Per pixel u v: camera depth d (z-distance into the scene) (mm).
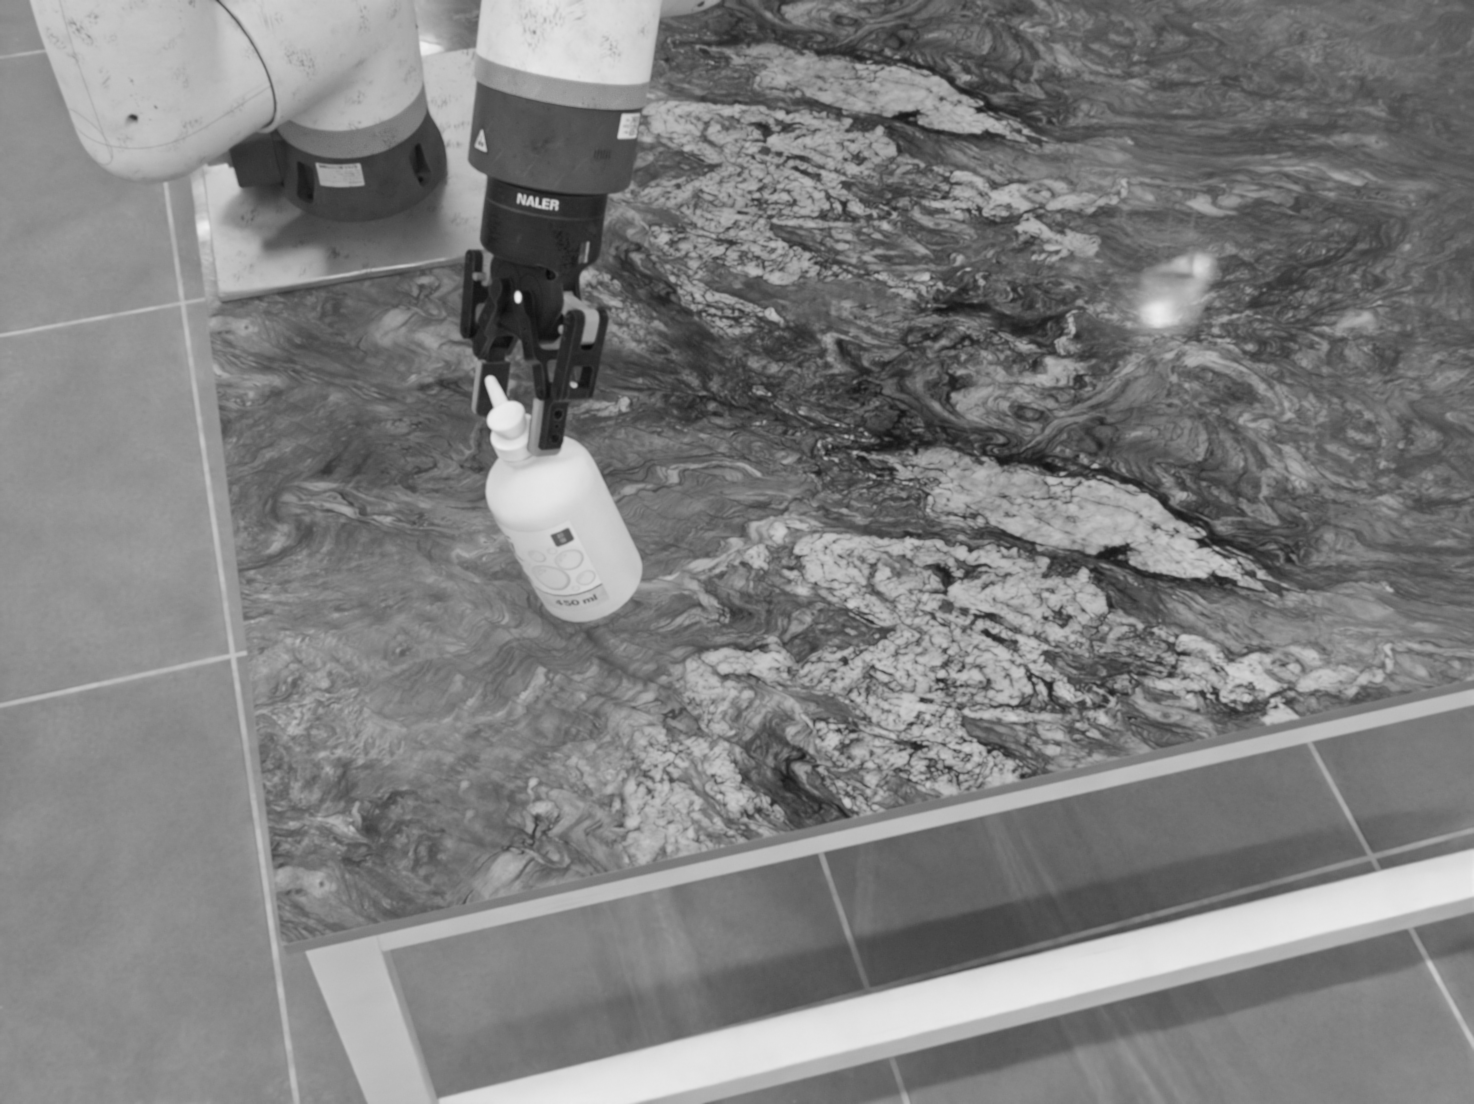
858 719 1295
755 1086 1683
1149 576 1379
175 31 1290
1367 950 1984
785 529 1396
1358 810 2088
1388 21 1799
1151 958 1731
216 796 2058
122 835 2025
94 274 2547
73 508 2298
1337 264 1589
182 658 2168
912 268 1571
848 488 1422
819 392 1482
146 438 2370
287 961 1941
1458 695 1373
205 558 2257
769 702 1302
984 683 1316
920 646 1334
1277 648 1342
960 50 1753
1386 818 2083
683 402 1471
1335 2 1815
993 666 1326
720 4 1785
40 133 2720
